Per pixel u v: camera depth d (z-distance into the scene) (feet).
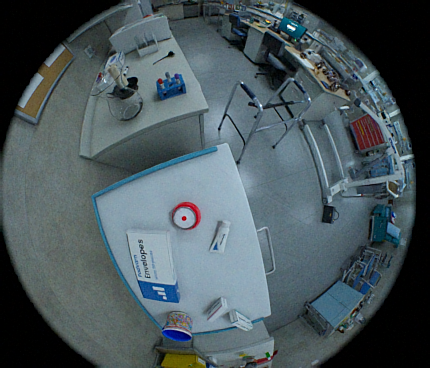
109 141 1.252
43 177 0.485
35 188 0.375
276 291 4.051
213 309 0.900
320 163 3.843
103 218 0.995
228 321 0.959
